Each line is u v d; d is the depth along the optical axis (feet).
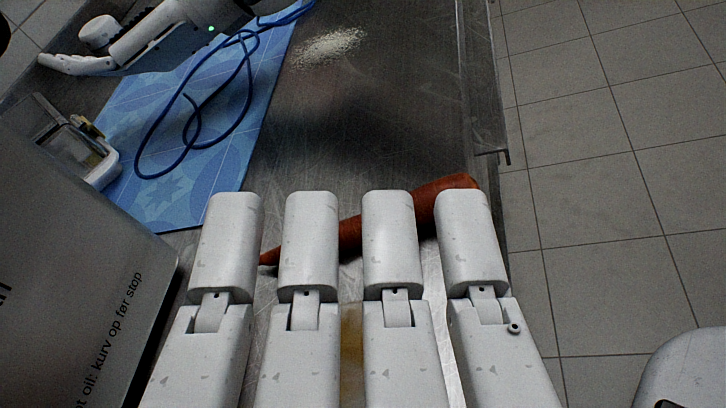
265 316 1.048
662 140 4.336
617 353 3.391
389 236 0.357
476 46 1.645
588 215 4.145
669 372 2.152
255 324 1.044
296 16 1.910
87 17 2.590
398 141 1.243
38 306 0.849
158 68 1.577
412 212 0.379
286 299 0.345
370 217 0.370
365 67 1.523
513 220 4.396
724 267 3.481
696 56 4.793
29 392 0.812
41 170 0.894
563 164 4.577
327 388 0.264
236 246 0.347
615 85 4.952
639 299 3.562
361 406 0.843
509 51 5.942
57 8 2.484
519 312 0.317
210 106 1.730
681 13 5.244
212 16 1.384
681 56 4.865
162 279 1.135
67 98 2.353
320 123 1.424
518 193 4.562
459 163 1.116
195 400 0.255
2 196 0.820
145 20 1.381
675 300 3.466
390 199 0.381
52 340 0.863
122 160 1.723
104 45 2.294
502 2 6.669
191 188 1.449
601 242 3.949
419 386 0.265
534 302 3.844
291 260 0.341
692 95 4.519
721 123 4.221
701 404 2.037
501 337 0.296
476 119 1.421
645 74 4.894
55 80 2.349
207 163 1.502
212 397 0.258
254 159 1.435
